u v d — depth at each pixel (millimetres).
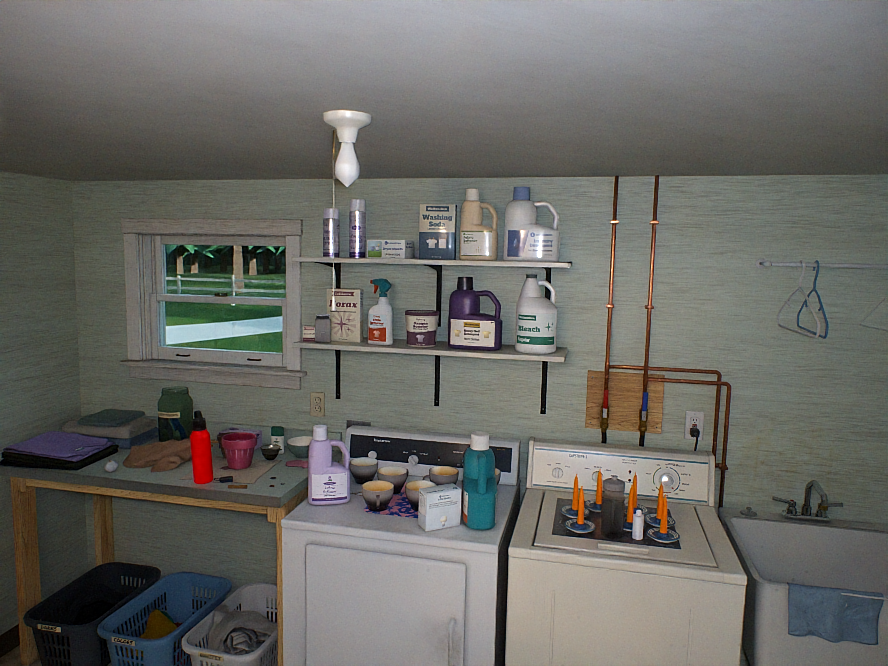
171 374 3166
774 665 2033
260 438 3041
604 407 2641
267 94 1358
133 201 3130
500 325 2587
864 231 2431
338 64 1132
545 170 2467
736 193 2517
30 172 2861
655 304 2630
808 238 2477
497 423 2834
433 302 2842
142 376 3205
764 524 2470
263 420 3096
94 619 2860
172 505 3265
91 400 3309
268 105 1460
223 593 2995
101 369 3275
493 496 2160
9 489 2936
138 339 3186
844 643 1971
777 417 2570
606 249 2651
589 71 1145
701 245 2566
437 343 2772
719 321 2581
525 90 1285
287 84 1274
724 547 2074
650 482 2479
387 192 2836
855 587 2407
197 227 3043
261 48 1051
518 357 2494
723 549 2060
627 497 2487
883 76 1141
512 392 2804
